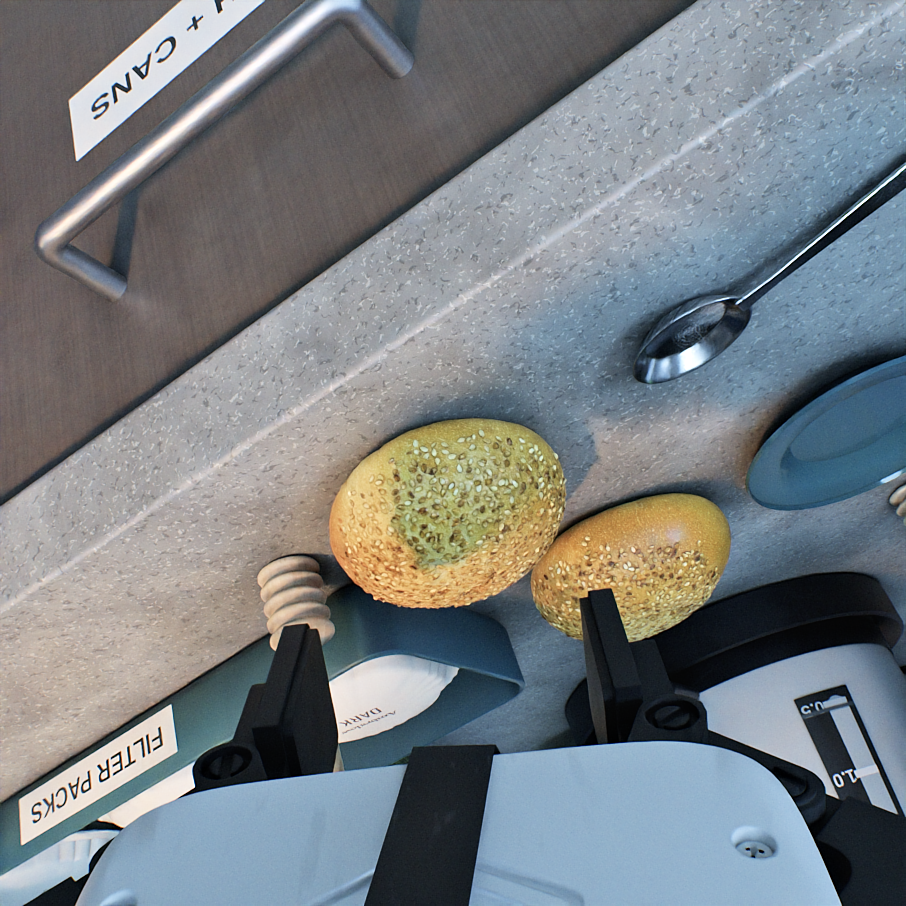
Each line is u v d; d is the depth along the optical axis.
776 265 0.270
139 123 0.389
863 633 0.482
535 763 0.145
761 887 0.120
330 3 0.289
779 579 0.470
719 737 0.176
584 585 0.345
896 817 0.155
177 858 0.137
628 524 0.342
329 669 0.334
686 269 0.260
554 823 0.133
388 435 0.282
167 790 0.391
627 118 0.238
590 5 0.281
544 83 0.280
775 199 0.248
